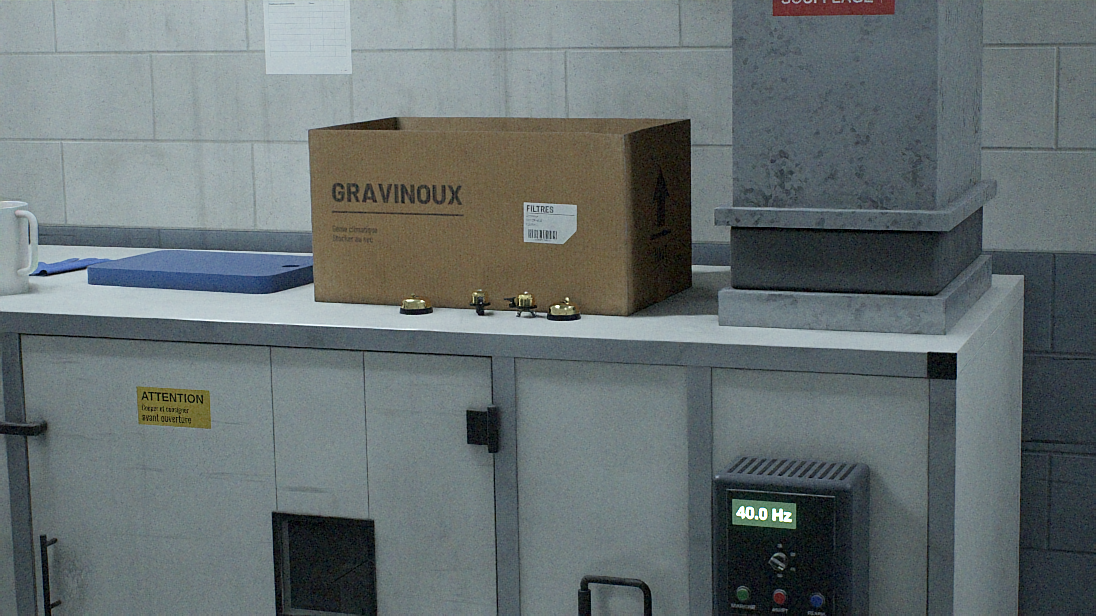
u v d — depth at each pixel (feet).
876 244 10.615
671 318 11.217
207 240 14.770
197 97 14.614
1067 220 12.584
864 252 10.645
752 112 10.756
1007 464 12.143
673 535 10.693
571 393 10.772
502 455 10.957
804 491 9.885
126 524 11.902
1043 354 12.765
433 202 11.653
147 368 11.683
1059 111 12.498
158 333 11.600
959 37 11.023
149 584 11.911
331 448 11.338
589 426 10.765
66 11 14.888
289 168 14.441
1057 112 12.503
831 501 9.831
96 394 11.834
